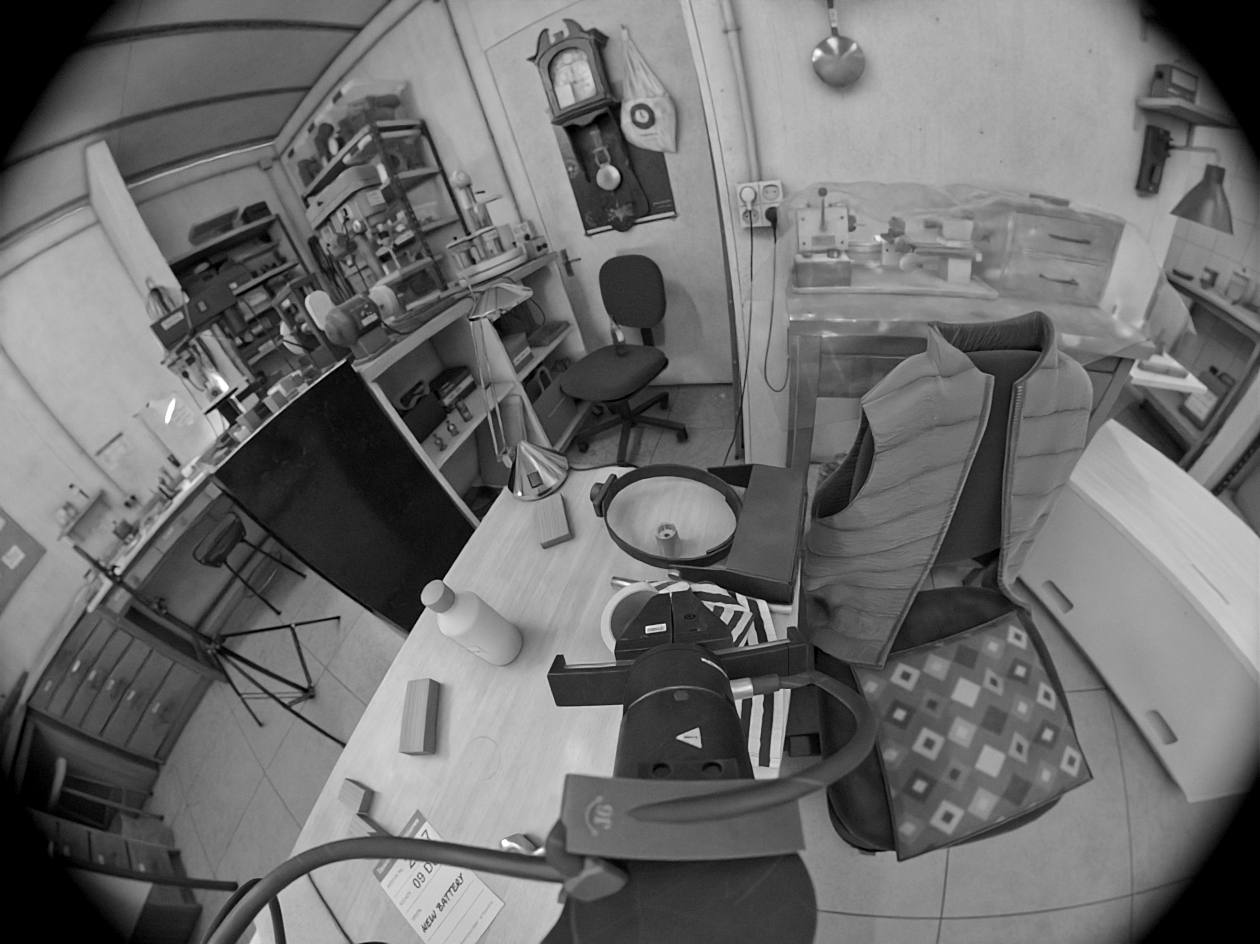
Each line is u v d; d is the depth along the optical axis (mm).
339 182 739
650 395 2237
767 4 405
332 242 934
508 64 1097
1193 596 262
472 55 1070
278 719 1057
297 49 810
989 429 348
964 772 312
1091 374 373
